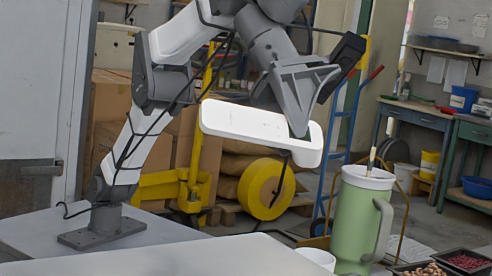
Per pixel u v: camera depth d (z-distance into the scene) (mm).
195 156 3256
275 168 3551
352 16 6505
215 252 408
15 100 3048
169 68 1001
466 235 4373
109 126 3449
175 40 910
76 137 3409
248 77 6876
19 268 337
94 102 3507
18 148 3119
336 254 1010
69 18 3210
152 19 6027
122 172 1078
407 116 5287
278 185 3524
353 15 6553
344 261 1004
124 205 1375
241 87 6615
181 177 3281
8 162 3102
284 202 3670
